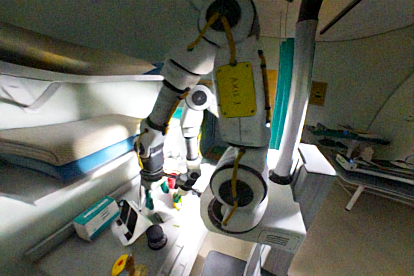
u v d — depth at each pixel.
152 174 0.339
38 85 0.445
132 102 0.881
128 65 0.497
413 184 1.441
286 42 0.868
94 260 0.495
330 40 3.020
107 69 0.422
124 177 0.873
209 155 2.381
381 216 1.651
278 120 1.156
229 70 0.188
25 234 0.501
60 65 0.310
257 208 0.231
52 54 0.292
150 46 0.919
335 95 3.387
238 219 0.225
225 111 0.207
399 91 2.916
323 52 3.197
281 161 0.394
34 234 0.515
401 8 2.232
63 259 0.512
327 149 3.656
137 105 0.930
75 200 0.578
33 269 0.537
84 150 0.364
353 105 3.278
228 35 0.162
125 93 0.810
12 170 0.407
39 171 0.378
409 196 1.424
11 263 0.507
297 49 0.302
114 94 0.731
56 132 0.395
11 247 0.493
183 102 1.533
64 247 0.541
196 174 0.562
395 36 2.789
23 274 0.537
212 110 0.477
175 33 1.152
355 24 2.396
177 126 0.955
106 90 0.673
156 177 0.344
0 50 0.273
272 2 1.900
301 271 1.064
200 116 0.478
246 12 0.152
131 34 0.737
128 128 0.541
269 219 0.272
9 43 0.263
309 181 0.308
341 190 2.008
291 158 0.380
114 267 0.464
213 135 2.763
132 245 0.534
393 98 2.962
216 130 2.732
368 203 1.803
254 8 0.154
